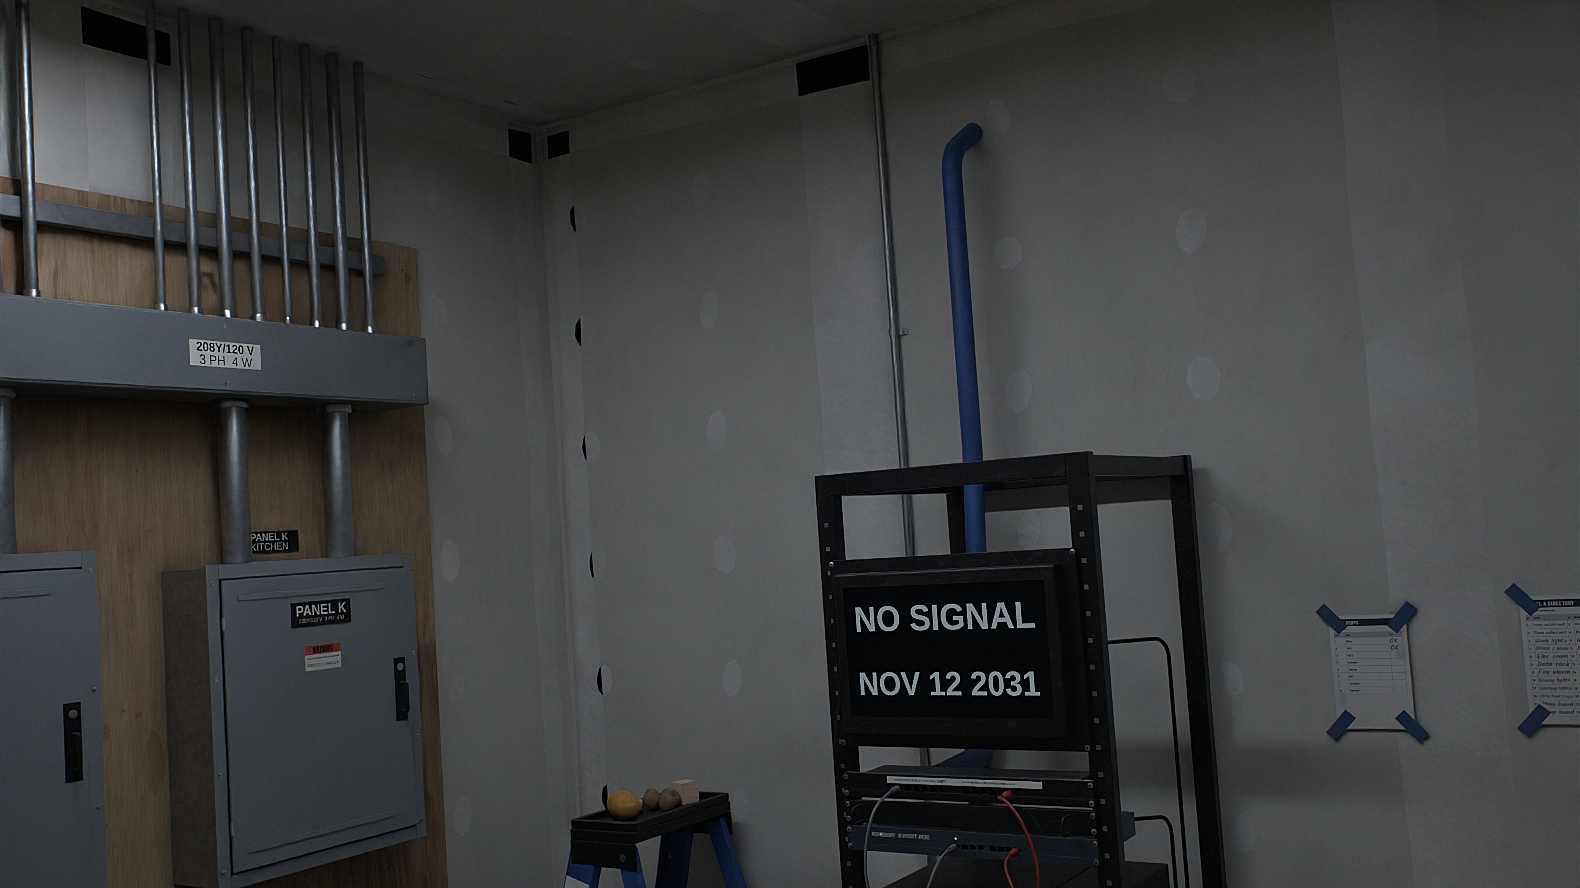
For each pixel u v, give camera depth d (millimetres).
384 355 3179
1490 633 2663
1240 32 2926
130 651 2780
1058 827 2439
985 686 2477
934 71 3295
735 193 3584
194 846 2779
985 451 3211
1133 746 3020
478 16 3101
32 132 2649
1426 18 2738
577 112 3828
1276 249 2880
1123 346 3046
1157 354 3006
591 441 3818
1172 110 2998
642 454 3726
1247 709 2896
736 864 3442
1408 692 2729
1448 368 2708
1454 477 2699
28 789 2436
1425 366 2729
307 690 2929
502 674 3640
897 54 3346
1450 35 2716
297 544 3124
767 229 3531
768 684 3508
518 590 3715
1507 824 2642
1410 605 2729
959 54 3261
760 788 3515
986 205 3220
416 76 3458
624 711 3744
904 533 3293
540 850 3698
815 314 3453
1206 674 2881
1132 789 3020
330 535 3115
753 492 3541
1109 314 3063
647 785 3700
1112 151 3066
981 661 2482
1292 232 2864
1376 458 2773
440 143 3621
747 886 3531
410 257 3477
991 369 3207
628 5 3095
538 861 3689
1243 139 2919
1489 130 2678
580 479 3836
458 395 3597
